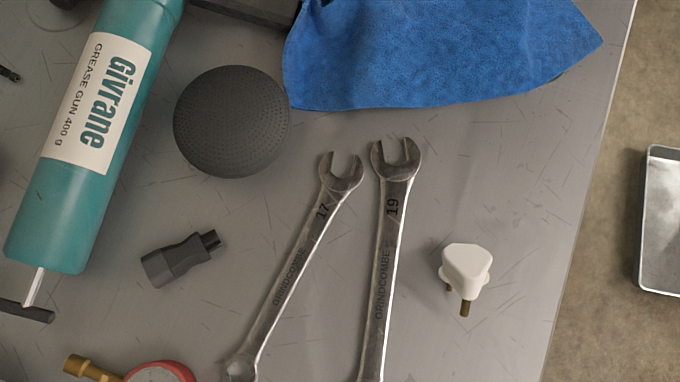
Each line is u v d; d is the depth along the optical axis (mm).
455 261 415
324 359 431
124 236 458
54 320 442
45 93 493
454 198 462
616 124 1427
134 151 477
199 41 504
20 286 449
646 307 1308
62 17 512
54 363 433
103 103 427
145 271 430
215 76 451
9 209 466
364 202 462
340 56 483
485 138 475
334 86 477
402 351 431
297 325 438
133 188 469
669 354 1280
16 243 399
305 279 447
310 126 481
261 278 448
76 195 413
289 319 439
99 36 439
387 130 478
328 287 445
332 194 458
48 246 401
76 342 437
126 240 457
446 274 425
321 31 489
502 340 432
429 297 441
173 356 433
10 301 414
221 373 419
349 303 441
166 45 475
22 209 409
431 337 434
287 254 452
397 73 466
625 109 1437
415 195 463
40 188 409
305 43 492
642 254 1338
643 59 1472
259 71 461
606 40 497
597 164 1400
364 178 468
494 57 462
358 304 441
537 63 482
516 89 474
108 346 436
